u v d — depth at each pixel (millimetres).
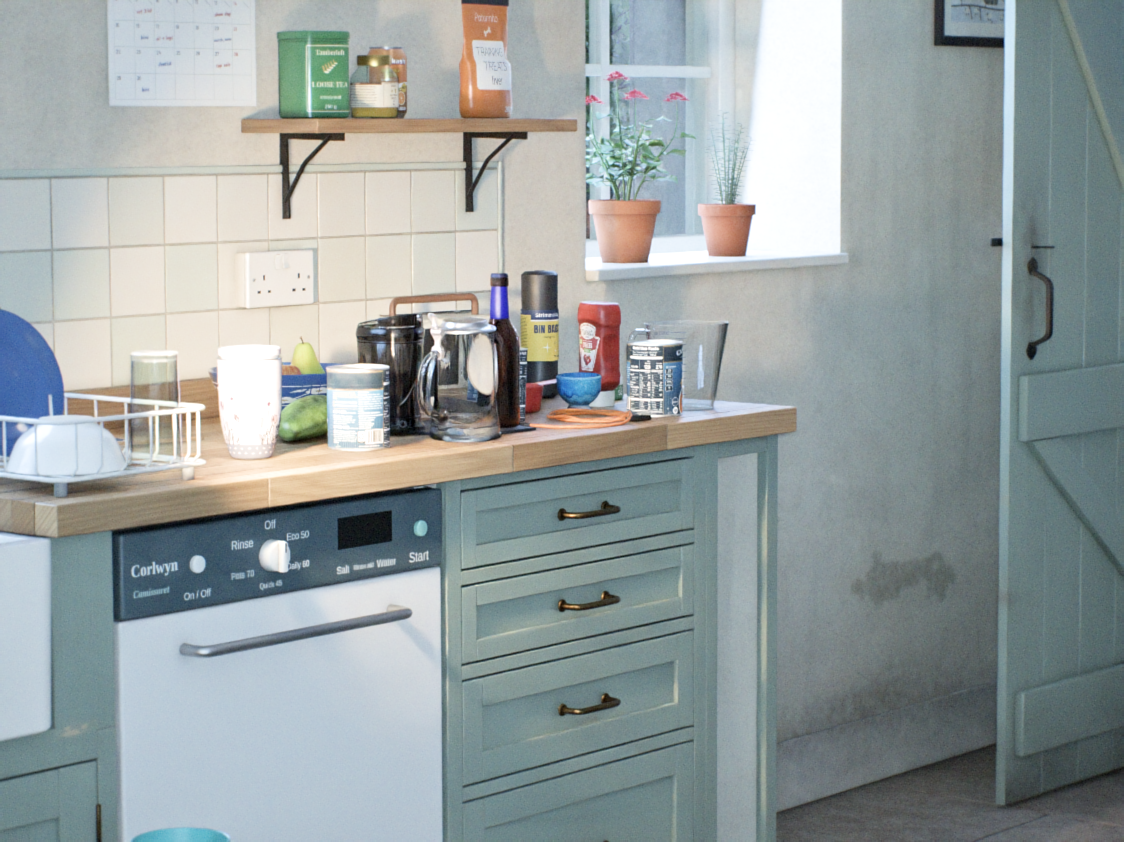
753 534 4618
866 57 5780
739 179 5902
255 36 4483
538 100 5014
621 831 4356
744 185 5895
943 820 5619
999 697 5697
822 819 5631
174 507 3563
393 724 3939
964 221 6102
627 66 5646
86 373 4253
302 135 4499
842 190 5748
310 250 4557
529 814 4175
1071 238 5754
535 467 4090
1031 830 5536
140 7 4293
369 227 4695
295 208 4564
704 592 4468
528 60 4985
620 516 4306
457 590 4024
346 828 3881
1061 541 5800
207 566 3648
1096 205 5816
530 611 4159
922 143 5958
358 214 4674
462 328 4068
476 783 4088
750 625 4637
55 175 4183
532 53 4992
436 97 4811
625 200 5386
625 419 4348
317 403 4122
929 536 6073
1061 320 5746
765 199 5863
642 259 5351
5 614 3377
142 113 4316
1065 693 5808
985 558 6250
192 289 4405
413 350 4167
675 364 4427
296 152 4566
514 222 4984
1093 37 5729
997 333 6231
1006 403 5632
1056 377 5706
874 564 5917
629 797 4366
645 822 4401
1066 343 5766
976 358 6171
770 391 5598
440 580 3996
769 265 5533
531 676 4159
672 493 4401
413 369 4172
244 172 4473
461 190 4862
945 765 6102
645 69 5690
